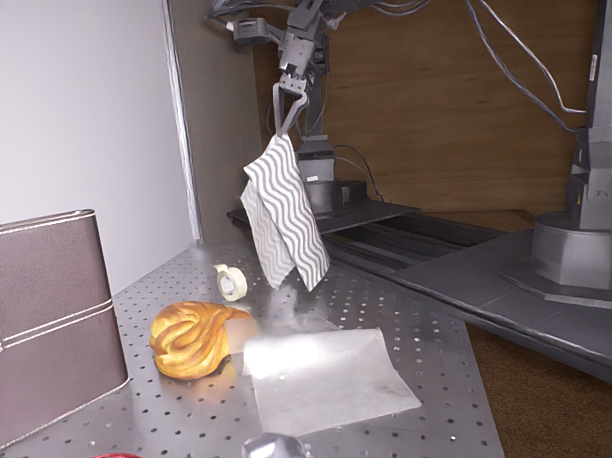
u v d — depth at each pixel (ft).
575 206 1.858
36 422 1.397
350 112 9.916
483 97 9.422
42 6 2.040
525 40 9.007
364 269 2.518
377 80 9.643
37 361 1.375
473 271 2.111
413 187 10.174
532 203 9.880
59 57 2.138
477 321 1.863
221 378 1.628
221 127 5.268
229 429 1.353
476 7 8.973
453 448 1.216
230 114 5.615
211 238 4.852
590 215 1.757
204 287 2.556
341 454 1.222
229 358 1.763
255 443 1.182
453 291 1.896
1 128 1.825
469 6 1.705
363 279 2.510
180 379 1.630
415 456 1.197
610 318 1.572
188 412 1.447
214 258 3.099
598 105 1.711
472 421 1.316
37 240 1.331
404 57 9.433
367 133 9.989
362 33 9.425
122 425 1.406
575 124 9.303
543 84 9.182
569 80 9.091
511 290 1.865
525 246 2.428
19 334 1.328
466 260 2.269
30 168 1.965
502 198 9.947
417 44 9.325
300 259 2.180
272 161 2.080
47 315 1.380
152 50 2.936
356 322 1.995
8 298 1.293
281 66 1.855
